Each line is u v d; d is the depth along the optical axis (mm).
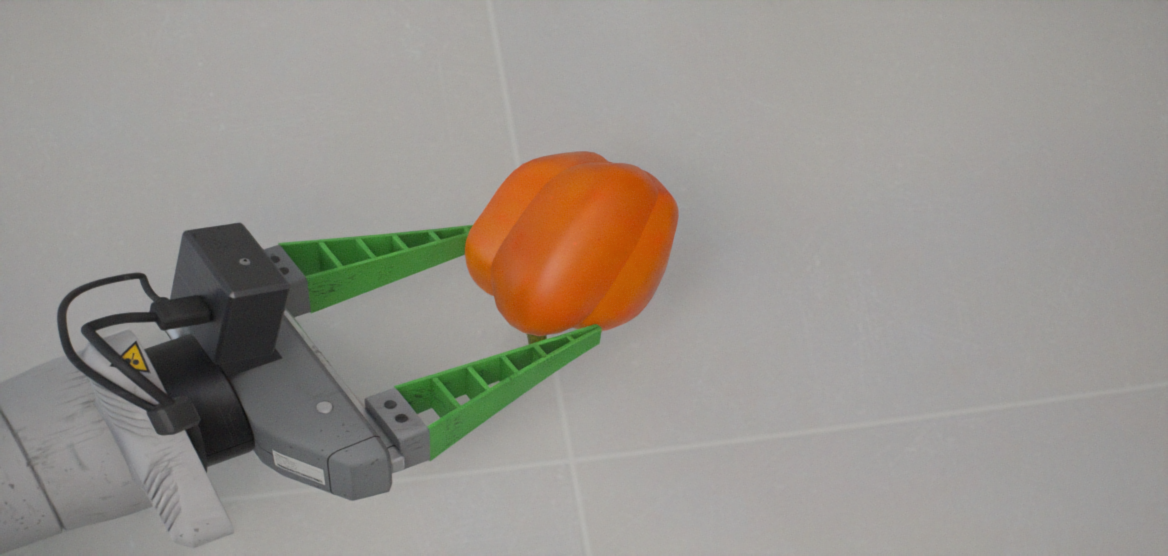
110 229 765
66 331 514
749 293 758
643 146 774
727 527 733
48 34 788
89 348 496
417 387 579
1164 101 780
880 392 747
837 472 739
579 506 735
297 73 783
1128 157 773
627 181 600
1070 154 774
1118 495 736
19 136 776
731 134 776
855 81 782
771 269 760
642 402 746
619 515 734
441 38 787
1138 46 787
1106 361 750
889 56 785
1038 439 742
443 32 788
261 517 734
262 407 555
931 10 791
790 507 735
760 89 781
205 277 519
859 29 788
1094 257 762
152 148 774
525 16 789
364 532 733
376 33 787
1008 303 757
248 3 791
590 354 751
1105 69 784
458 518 734
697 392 747
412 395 581
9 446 518
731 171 771
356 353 751
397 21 789
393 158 773
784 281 759
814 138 775
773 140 775
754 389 748
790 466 739
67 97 780
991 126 777
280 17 790
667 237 613
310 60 784
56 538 731
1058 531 732
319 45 786
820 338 753
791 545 731
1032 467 739
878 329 754
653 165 772
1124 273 760
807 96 780
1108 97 781
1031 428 743
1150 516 734
